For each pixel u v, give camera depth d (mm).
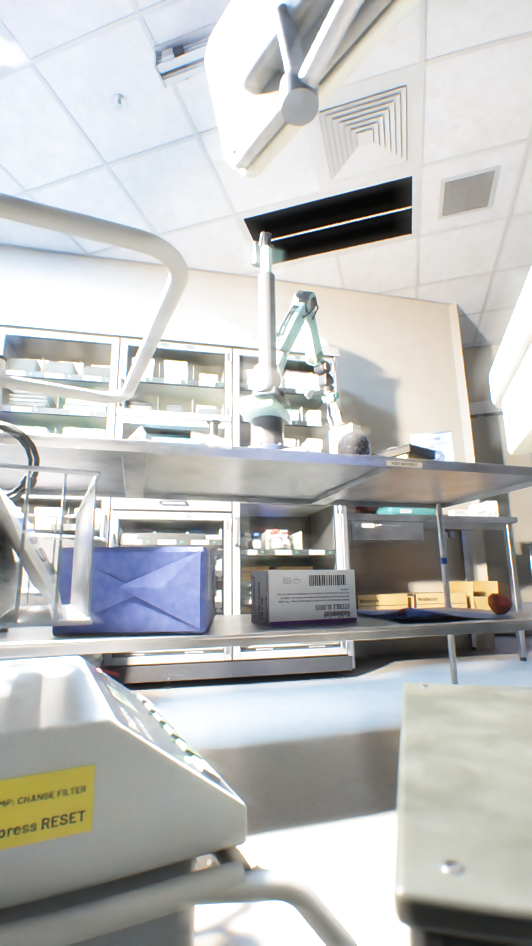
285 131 501
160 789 395
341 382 3693
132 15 1944
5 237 3225
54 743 367
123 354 2569
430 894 143
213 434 1616
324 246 3373
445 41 2063
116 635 989
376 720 1746
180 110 2368
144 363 698
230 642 1008
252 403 1287
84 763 374
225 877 380
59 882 351
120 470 1282
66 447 994
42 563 447
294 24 424
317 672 2686
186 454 1064
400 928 694
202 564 1027
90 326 2547
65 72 2171
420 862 159
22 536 410
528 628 1228
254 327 3621
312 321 1509
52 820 356
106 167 2686
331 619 1233
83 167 2689
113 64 2143
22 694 474
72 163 2661
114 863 369
